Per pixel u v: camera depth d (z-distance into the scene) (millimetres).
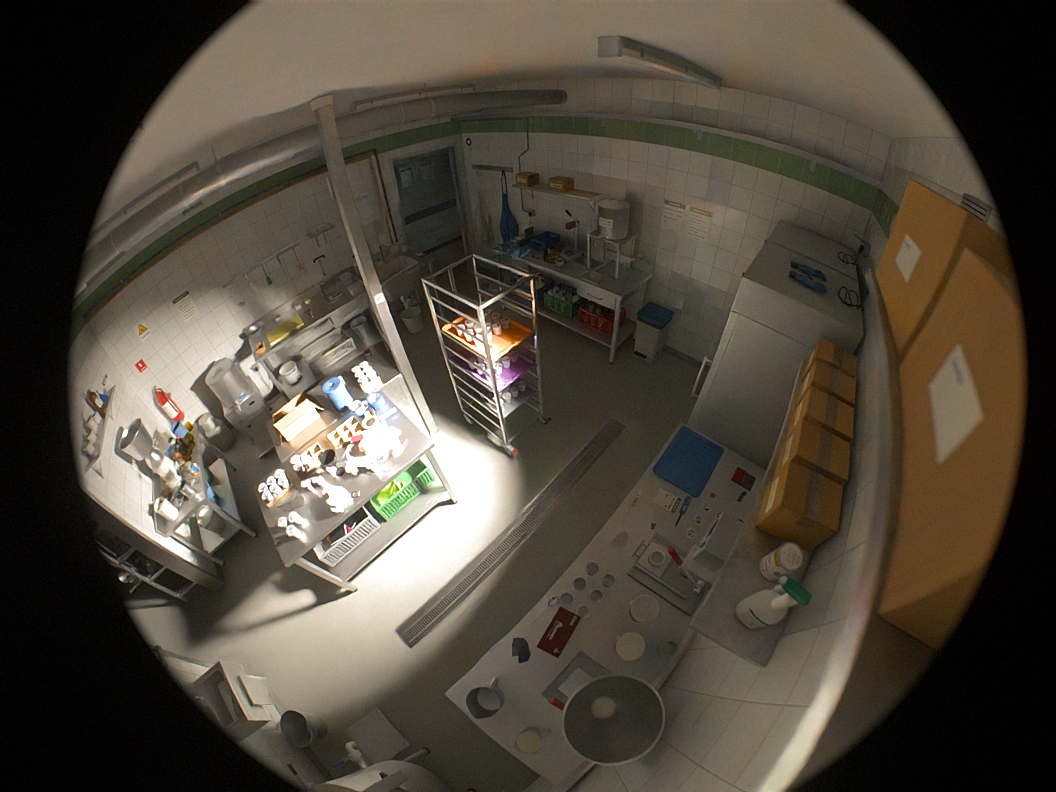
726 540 1177
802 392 1127
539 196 3740
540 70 1836
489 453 2961
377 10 346
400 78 1324
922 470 180
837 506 700
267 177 2383
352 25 382
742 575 754
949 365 187
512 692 1133
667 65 997
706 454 1999
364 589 2069
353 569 1961
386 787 580
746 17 369
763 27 394
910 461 207
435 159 5113
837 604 479
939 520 127
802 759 85
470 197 4528
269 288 2974
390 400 2278
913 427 226
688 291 3208
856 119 1179
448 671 1698
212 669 844
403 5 357
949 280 230
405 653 1761
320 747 1112
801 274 1443
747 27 428
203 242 2141
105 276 1311
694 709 688
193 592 1708
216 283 2438
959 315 183
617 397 3377
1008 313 99
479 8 458
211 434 2687
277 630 1707
